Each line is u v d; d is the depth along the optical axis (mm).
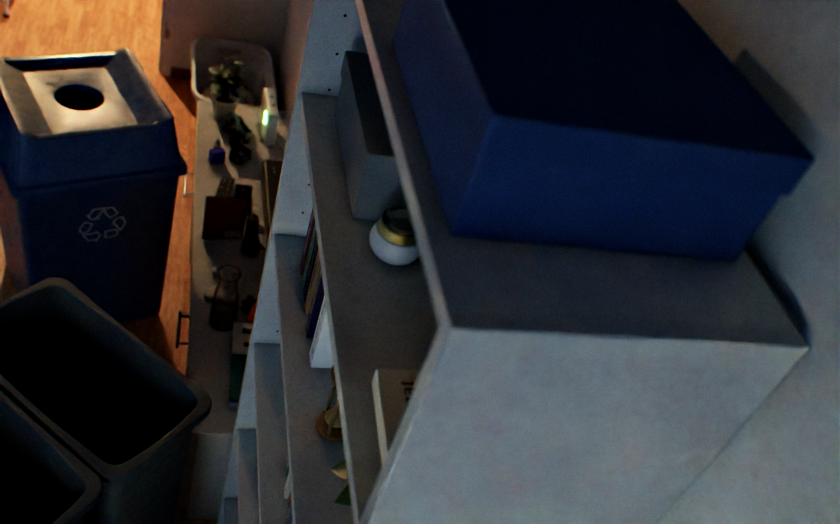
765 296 653
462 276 573
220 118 3126
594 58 636
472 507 705
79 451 1519
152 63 4160
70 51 4045
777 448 667
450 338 538
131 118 2405
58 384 2004
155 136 2387
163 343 2864
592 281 608
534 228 612
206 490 2310
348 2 1186
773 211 690
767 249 693
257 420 1531
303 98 1263
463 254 591
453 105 615
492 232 607
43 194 2274
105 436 2019
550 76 592
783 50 691
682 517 779
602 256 635
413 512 694
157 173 2440
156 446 1569
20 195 2236
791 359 626
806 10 669
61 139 2230
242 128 3074
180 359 2832
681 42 711
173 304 3008
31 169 2229
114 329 1765
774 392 674
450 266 577
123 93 2482
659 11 755
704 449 703
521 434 636
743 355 611
